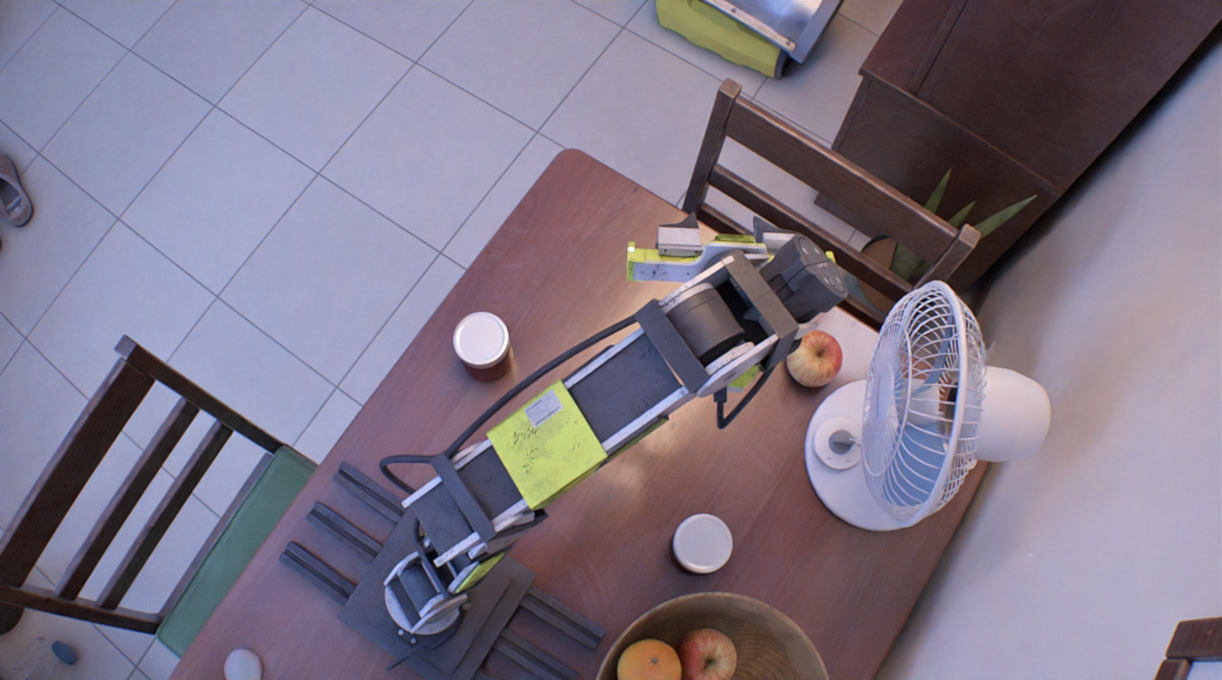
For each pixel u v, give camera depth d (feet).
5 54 7.701
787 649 3.422
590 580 3.713
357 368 6.603
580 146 7.207
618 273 4.167
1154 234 3.453
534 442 2.198
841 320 4.087
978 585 3.275
